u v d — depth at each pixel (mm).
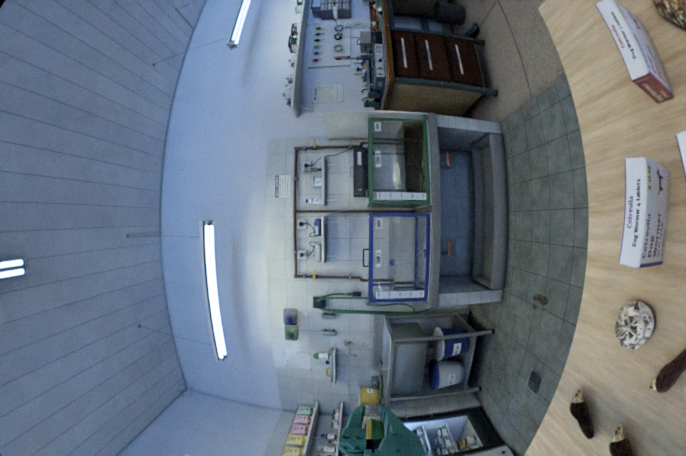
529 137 1236
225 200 2261
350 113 1623
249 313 2296
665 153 77
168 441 1404
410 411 1693
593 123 163
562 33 160
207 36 2197
